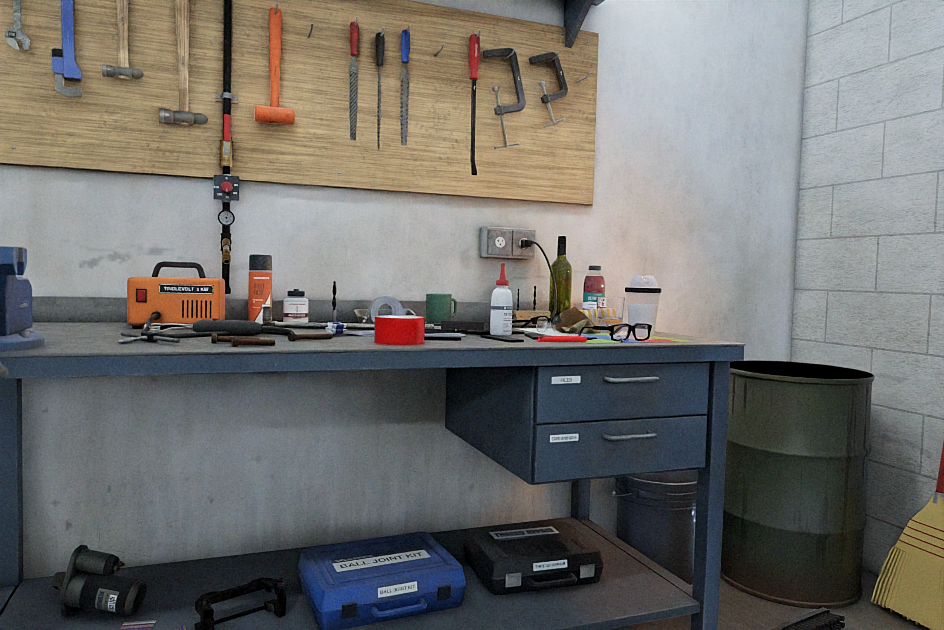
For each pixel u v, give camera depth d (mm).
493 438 1789
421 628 1634
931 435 2267
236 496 2071
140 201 1933
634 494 2296
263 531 2105
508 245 2276
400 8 2145
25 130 1809
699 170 2607
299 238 2094
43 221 1852
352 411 2183
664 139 2543
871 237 2477
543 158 2350
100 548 1947
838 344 2604
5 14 1779
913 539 2132
